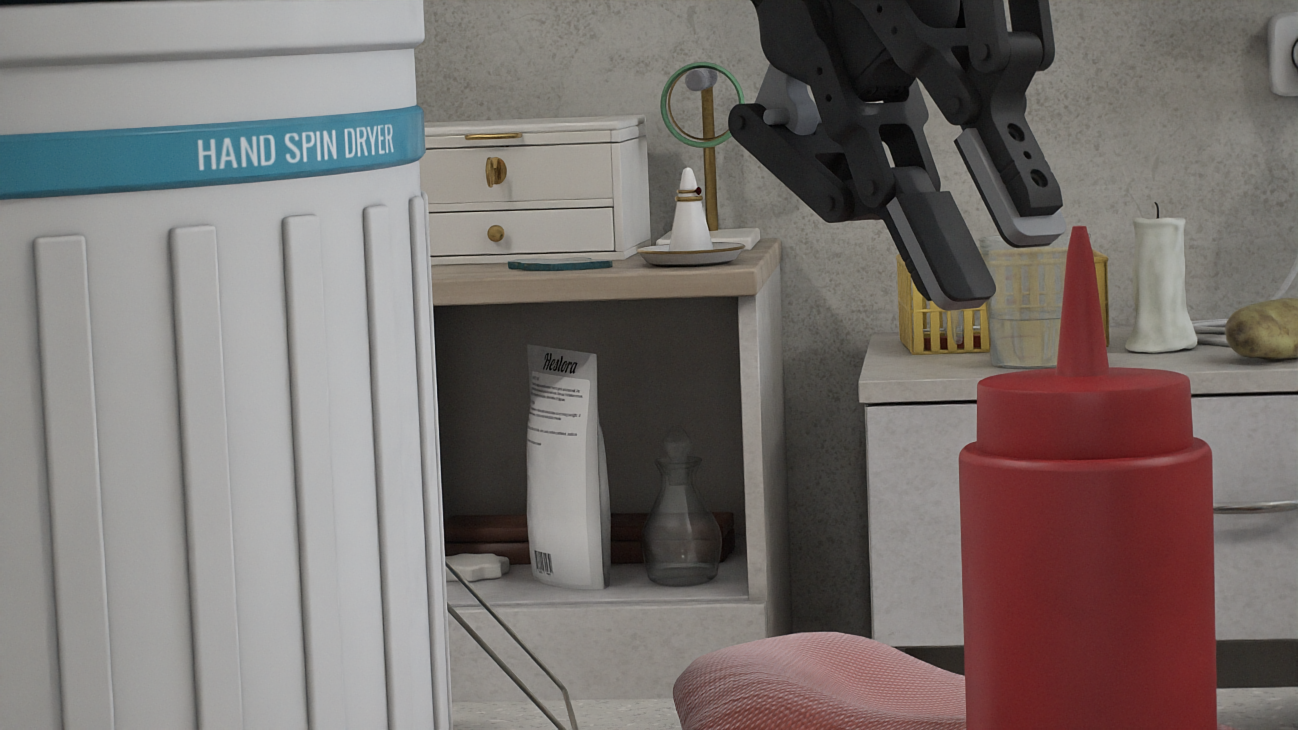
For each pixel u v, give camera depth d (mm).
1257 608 2499
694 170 2889
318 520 755
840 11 937
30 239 705
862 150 932
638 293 2548
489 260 2710
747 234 2770
